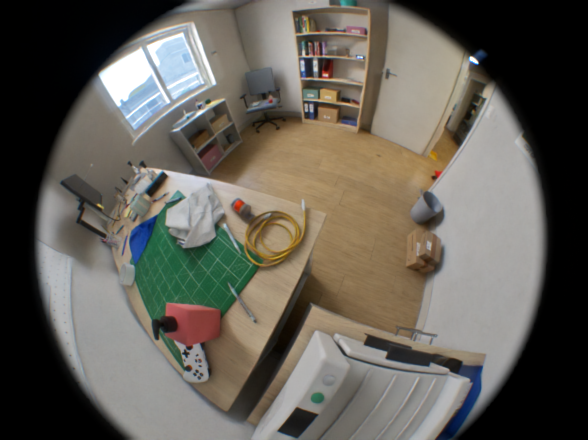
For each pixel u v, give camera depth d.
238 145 1.901
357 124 1.596
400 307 0.873
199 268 0.392
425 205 0.907
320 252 1.127
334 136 1.739
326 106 1.628
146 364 0.207
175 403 0.156
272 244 0.398
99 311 0.186
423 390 0.108
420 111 0.973
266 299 0.343
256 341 0.303
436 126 0.991
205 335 0.255
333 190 1.345
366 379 0.146
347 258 1.082
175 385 0.218
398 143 1.592
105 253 0.450
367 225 1.167
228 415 0.216
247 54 1.123
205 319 0.267
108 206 0.750
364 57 0.749
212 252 0.407
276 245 0.396
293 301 0.924
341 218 1.220
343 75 1.161
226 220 0.449
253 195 0.475
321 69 1.143
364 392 0.139
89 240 0.348
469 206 0.545
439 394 0.087
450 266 0.666
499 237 0.257
